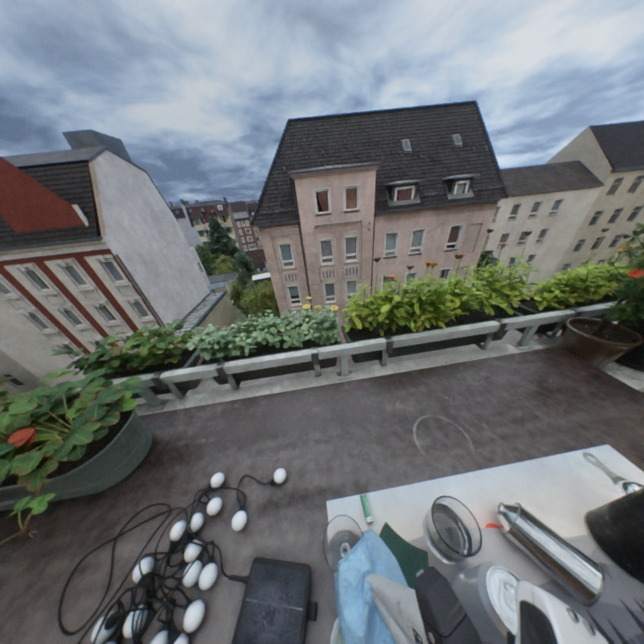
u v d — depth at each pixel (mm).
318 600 343
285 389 809
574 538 373
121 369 733
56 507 492
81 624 344
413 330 788
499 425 558
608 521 347
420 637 184
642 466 454
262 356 775
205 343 726
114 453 490
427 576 192
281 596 332
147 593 333
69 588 380
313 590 352
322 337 778
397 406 636
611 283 852
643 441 495
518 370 711
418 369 757
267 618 315
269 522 432
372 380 733
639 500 312
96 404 463
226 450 570
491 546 374
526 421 561
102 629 321
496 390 652
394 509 430
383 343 756
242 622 315
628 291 606
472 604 270
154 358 735
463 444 526
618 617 304
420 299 767
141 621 306
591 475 448
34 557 420
